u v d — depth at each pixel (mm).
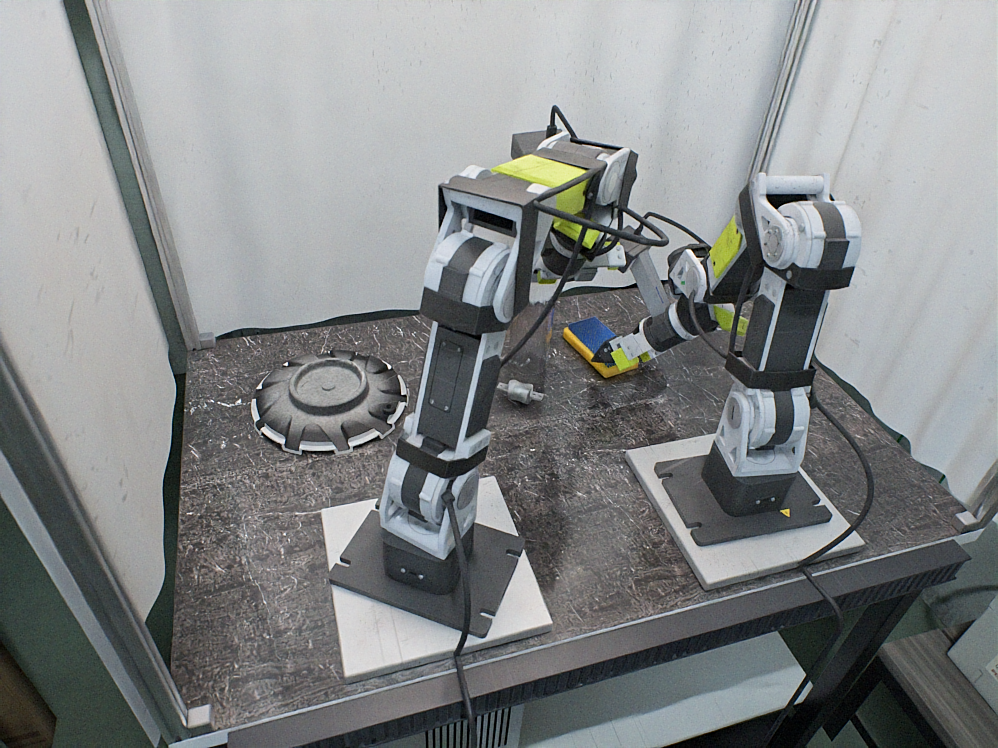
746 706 1195
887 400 1003
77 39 1533
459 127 992
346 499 848
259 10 834
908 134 909
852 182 1016
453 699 670
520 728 1046
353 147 979
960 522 858
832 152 1049
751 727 1393
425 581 717
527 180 623
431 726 687
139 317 840
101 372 658
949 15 831
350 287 1119
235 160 936
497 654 705
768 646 1284
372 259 1100
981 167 822
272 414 938
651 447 926
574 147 708
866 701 1452
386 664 674
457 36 916
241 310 1085
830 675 1131
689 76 1059
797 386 763
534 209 562
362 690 669
